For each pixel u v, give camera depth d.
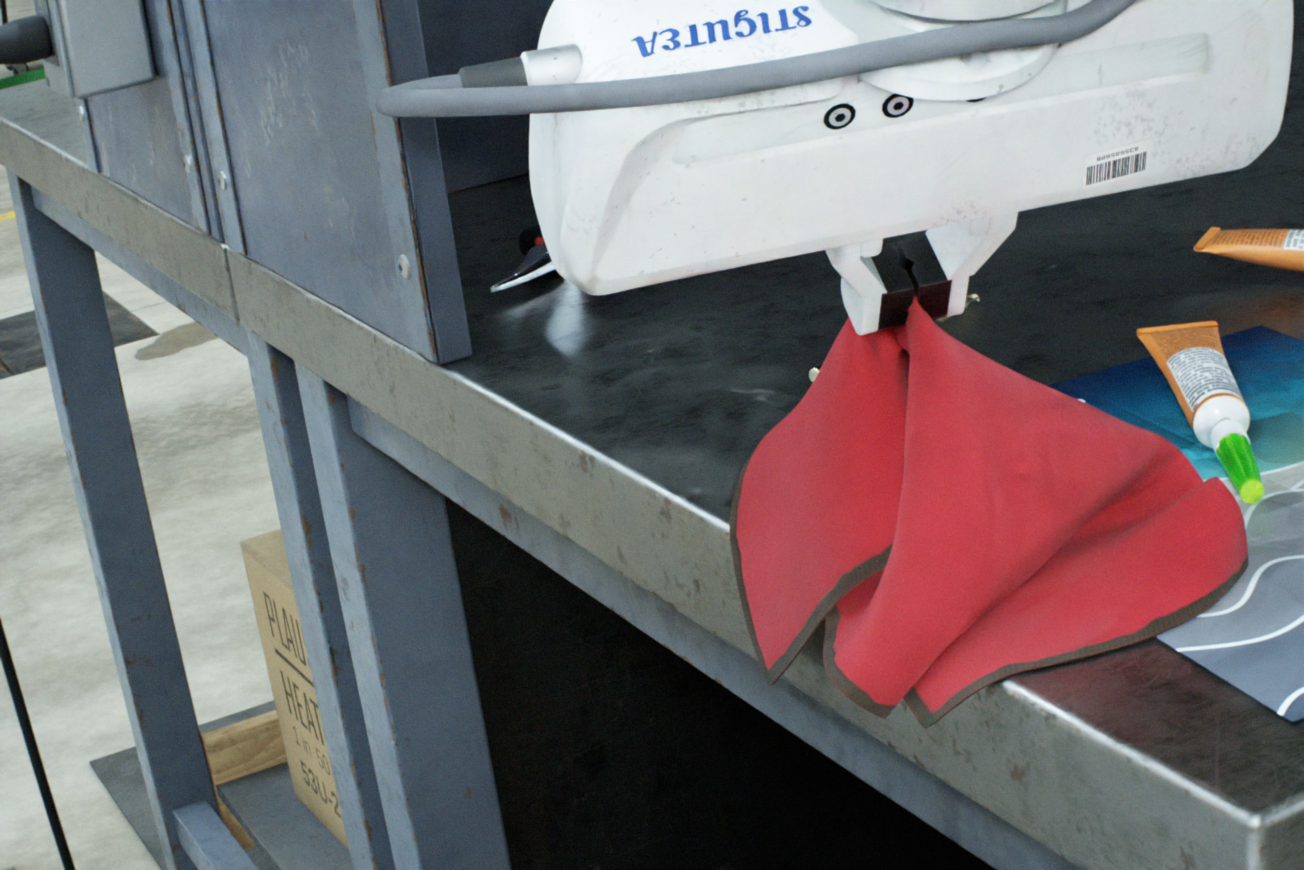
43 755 2.591
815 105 0.523
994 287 0.891
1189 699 0.542
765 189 0.537
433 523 1.164
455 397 0.883
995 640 0.586
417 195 0.868
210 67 1.075
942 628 0.578
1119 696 0.549
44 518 3.393
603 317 0.925
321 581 1.245
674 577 0.736
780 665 0.658
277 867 1.847
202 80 1.095
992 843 0.653
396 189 0.874
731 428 0.776
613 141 0.502
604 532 0.781
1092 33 0.525
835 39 0.503
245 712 2.627
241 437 3.638
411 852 1.215
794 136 0.529
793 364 0.833
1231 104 0.558
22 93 1.781
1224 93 0.554
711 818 1.347
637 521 0.752
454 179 1.180
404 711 1.182
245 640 2.845
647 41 0.502
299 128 0.975
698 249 0.546
